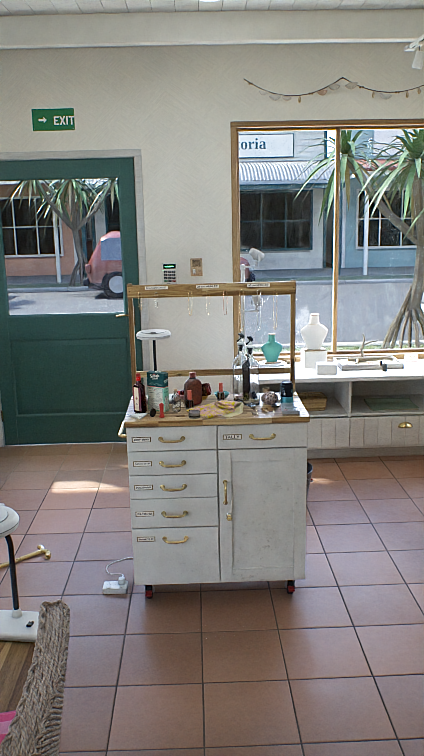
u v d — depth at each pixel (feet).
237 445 9.672
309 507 13.607
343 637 9.420
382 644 9.243
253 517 9.960
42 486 14.971
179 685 8.532
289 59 15.683
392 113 16.012
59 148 16.005
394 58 15.733
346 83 15.834
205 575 10.127
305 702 8.179
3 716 4.596
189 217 16.447
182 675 8.718
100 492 14.582
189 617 9.982
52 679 3.769
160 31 13.491
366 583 10.779
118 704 8.217
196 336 17.119
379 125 16.154
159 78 15.707
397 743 7.498
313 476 15.192
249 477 9.815
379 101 15.944
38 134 15.921
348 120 15.988
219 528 10.026
